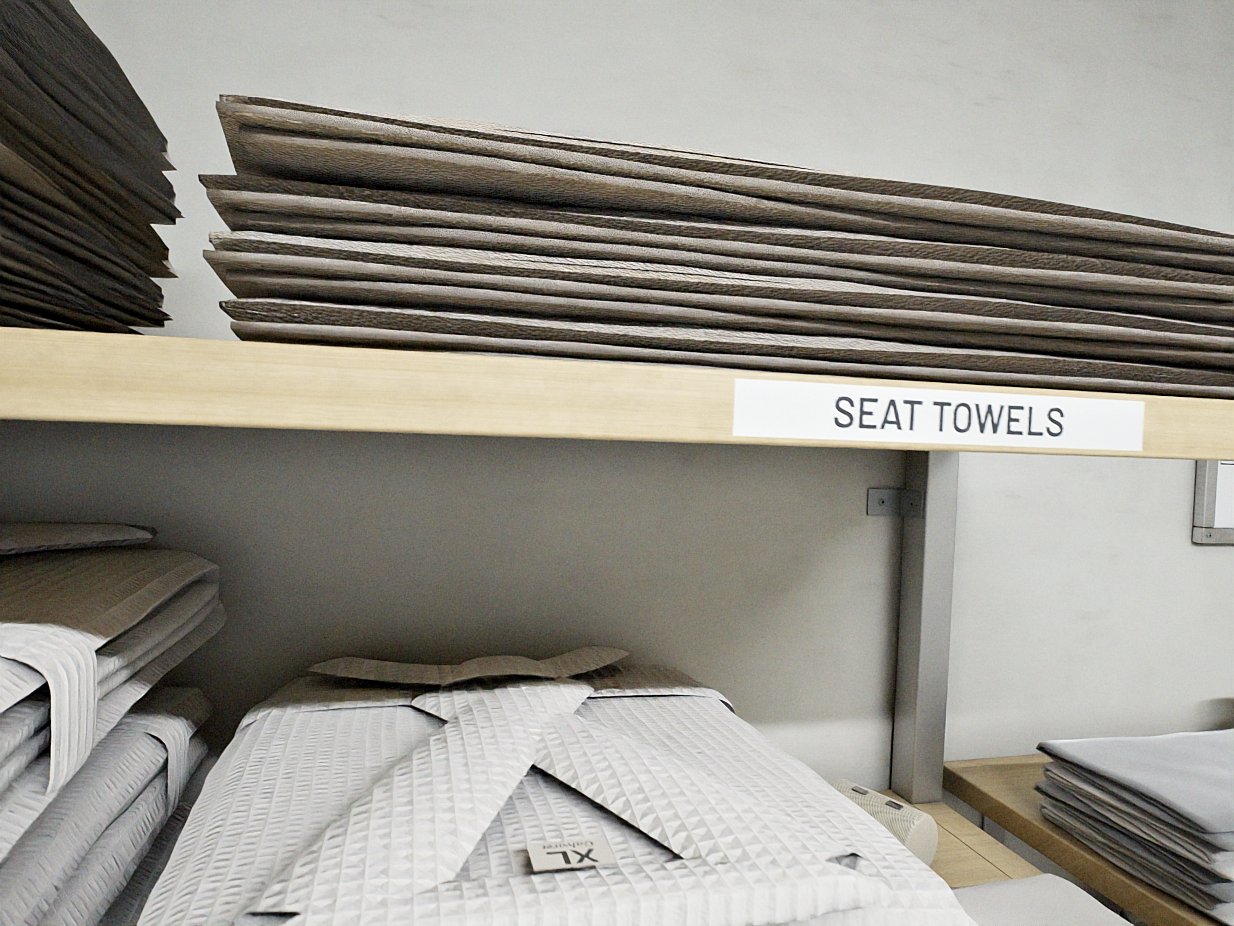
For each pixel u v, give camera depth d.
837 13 0.704
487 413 0.221
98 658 0.356
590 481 0.665
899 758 0.732
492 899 0.261
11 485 0.561
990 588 0.768
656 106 0.666
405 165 0.246
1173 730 0.831
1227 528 0.824
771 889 0.273
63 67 0.309
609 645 0.675
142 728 0.446
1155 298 0.323
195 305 0.585
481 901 0.260
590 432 0.229
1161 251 0.323
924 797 0.716
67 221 0.315
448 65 0.623
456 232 0.256
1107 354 0.332
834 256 0.287
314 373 0.209
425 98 0.620
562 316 0.279
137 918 0.419
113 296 0.372
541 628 0.659
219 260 0.229
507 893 0.265
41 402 0.194
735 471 0.697
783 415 0.243
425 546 0.633
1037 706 0.787
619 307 0.266
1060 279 0.307
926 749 0.715
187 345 0.202
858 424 0.249
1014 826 0.664
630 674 0.590
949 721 0.762
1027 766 0.756
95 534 0.494
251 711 0.486
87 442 0.571
